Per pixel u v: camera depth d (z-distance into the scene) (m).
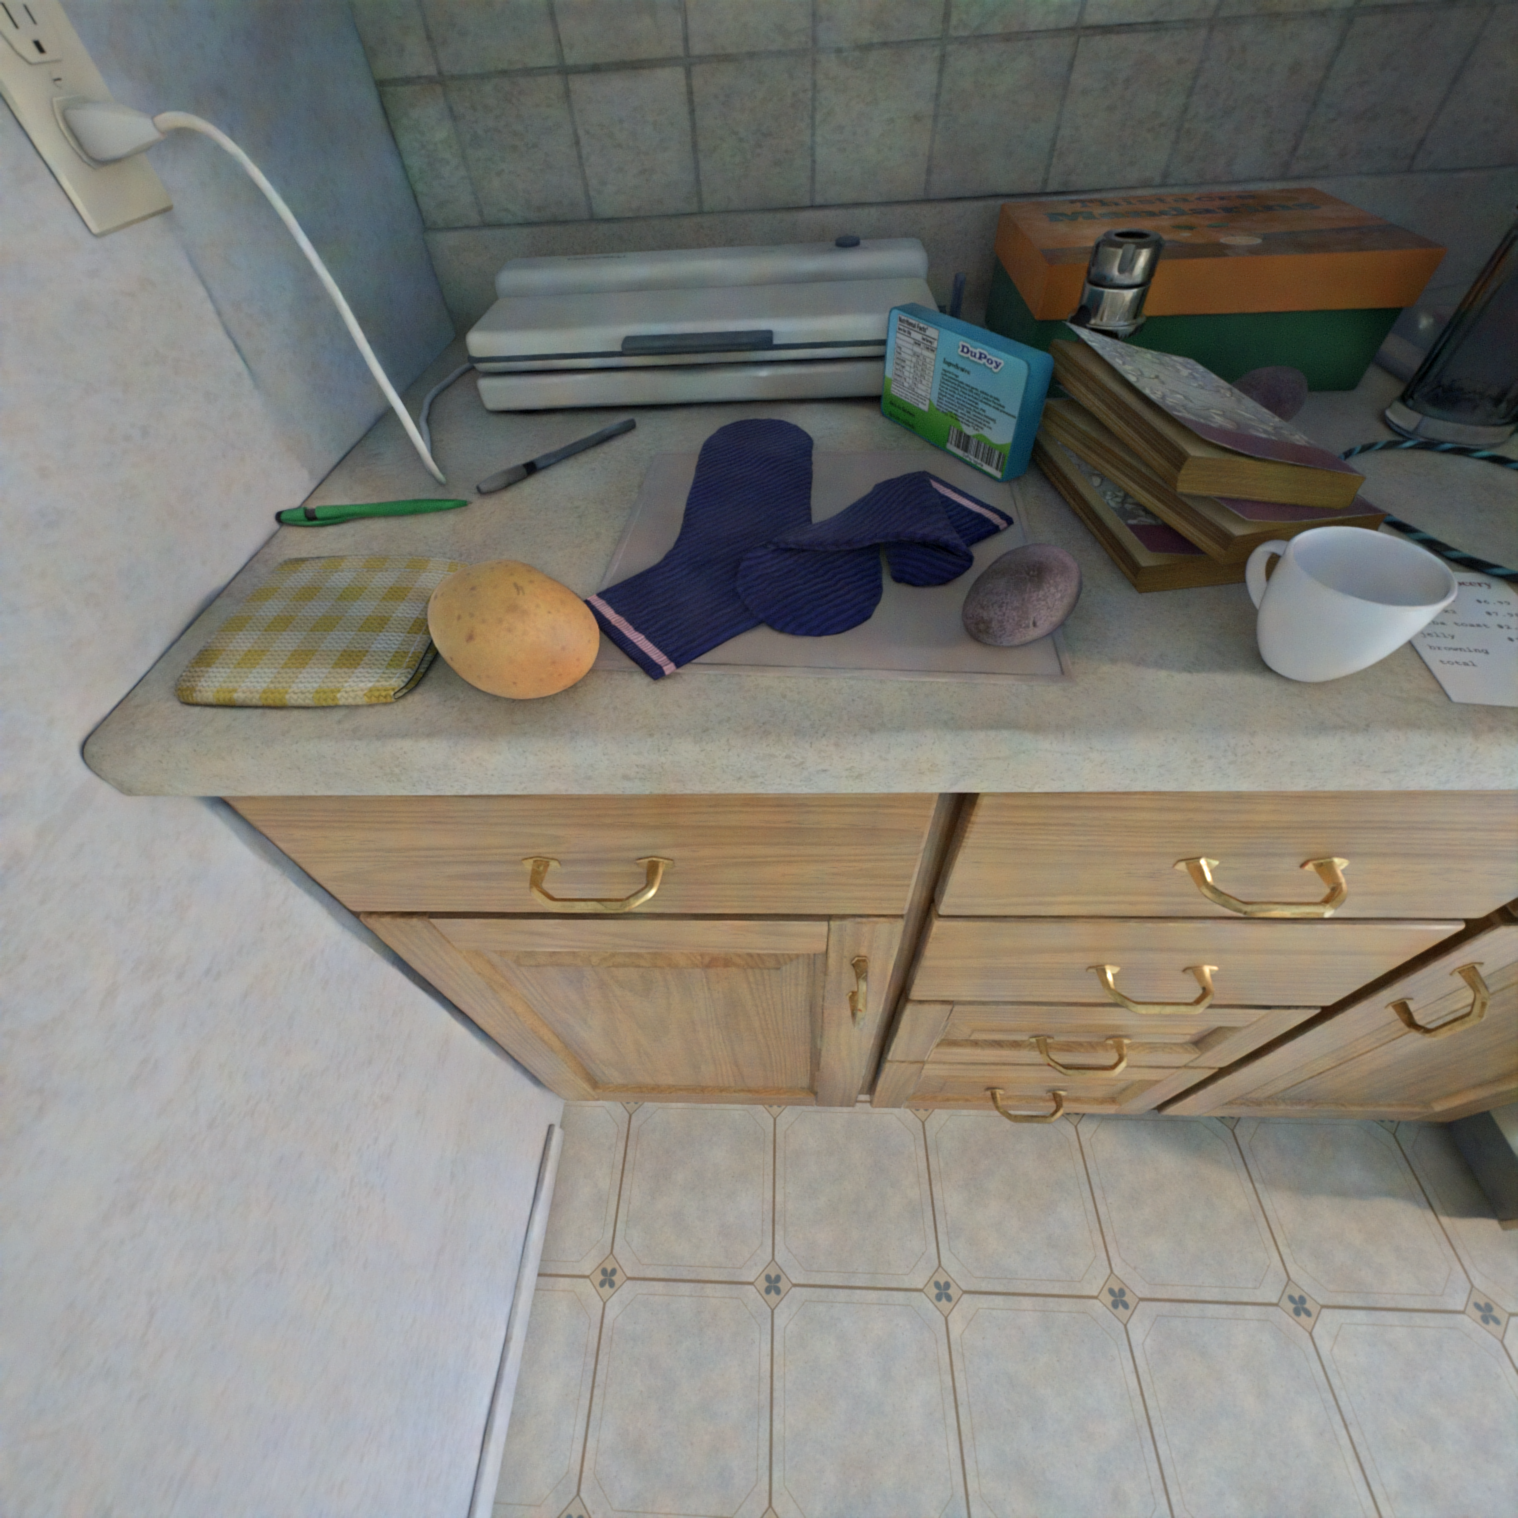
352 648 0.369
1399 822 0.370
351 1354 0.553
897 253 0.569
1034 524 0.431
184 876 0.406
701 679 0.353
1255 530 0.339
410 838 0.418
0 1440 0.310
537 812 0.391
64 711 0.340
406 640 0.373
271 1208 0.470
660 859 0.424
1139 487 0.384
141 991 0.379
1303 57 0.565
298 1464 0.494
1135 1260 0.896
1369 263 0.466
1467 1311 0.846
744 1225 0.944
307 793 0.359
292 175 0.499
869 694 0.339
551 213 0.663
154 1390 0.384
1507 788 0.323
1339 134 0.600
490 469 0.522
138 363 0.380
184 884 0.406
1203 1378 0.820
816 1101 0.908
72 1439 0.341
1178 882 0.428
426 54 0.581
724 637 0.364
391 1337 0.607
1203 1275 0.883
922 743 0.319
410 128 0.618
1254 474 0.335
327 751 0.337
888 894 0.453
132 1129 0.373
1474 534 0.400
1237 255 0.471
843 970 0.556
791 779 0.336
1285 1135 0.980
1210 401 0.383
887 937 0.505
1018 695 0.333
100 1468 0.354
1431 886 0.422
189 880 0.409
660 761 0.329
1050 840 0.396
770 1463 0.792
